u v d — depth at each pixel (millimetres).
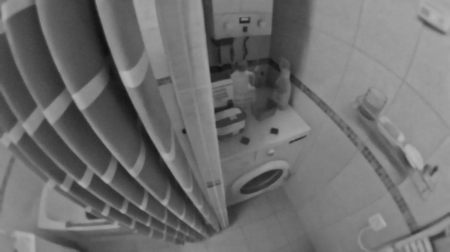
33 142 143
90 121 153
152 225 453
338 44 540
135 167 239
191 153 1154
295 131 883
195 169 1061
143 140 304
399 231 312
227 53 1014
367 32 379
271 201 1402
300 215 1220
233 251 1101
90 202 269
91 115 150
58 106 134
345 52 521
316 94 791
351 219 639
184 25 183
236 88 942
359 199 588
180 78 236
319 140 855
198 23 187
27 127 109
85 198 256
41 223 603
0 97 69
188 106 277
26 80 81
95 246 1006
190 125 309
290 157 1066
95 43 148
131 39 139
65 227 660
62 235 773
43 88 106
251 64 1130
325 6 506
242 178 965
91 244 1009
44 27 66
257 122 947
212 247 1133
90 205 268
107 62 206
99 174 214
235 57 1053
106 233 798
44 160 164
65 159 180
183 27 185
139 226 457
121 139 205
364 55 436
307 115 913
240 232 1220
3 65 53
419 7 121
